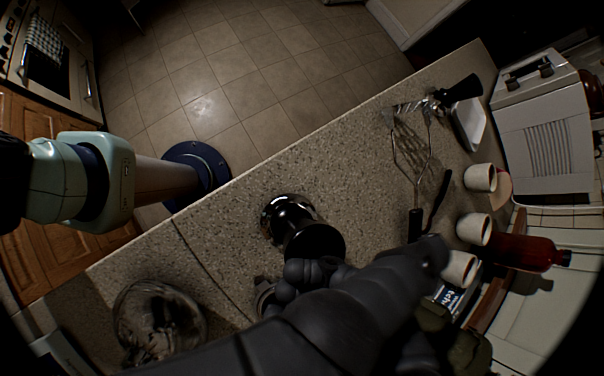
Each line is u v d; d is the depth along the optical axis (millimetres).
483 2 1551
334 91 1283
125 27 968
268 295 149
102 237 469
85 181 179
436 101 157
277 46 1240
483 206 277
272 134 1122
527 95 219
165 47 1037
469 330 77
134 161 305
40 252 174
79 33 616
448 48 1980
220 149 1034
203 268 152
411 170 229
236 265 160
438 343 78
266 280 157
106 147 235
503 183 259
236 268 159
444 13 984
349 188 201
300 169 192
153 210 875
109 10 935
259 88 1152
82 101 612
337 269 67
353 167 207
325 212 190
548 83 156
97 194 205
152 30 1027
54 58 358
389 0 1344
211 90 1075
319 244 92
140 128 926
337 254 94
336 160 203
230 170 1028
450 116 279
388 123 187
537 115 208
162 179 473
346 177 203
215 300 146
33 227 184
